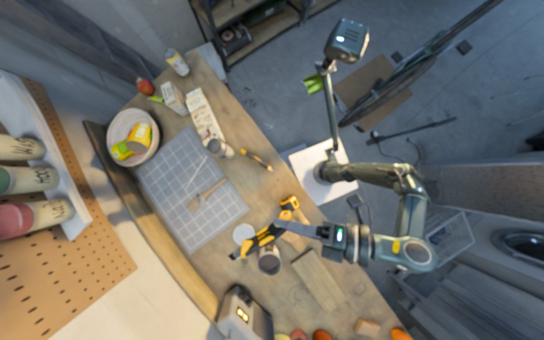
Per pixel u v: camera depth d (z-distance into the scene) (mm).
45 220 207
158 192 540
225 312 405
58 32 417
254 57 1494
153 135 471
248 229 528
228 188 539
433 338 1057
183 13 1027
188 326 371
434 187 1254
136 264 372
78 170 357
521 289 995
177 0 919
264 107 1470
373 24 1508
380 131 1453
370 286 522
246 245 273
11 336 166
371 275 1390
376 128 1454
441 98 1465
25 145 233
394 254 164
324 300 503
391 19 1512
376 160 1441
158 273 414
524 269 925
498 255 1028
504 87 1467
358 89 1469
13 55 384
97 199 382
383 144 1447
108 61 587
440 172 1184
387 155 1442
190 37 1248
